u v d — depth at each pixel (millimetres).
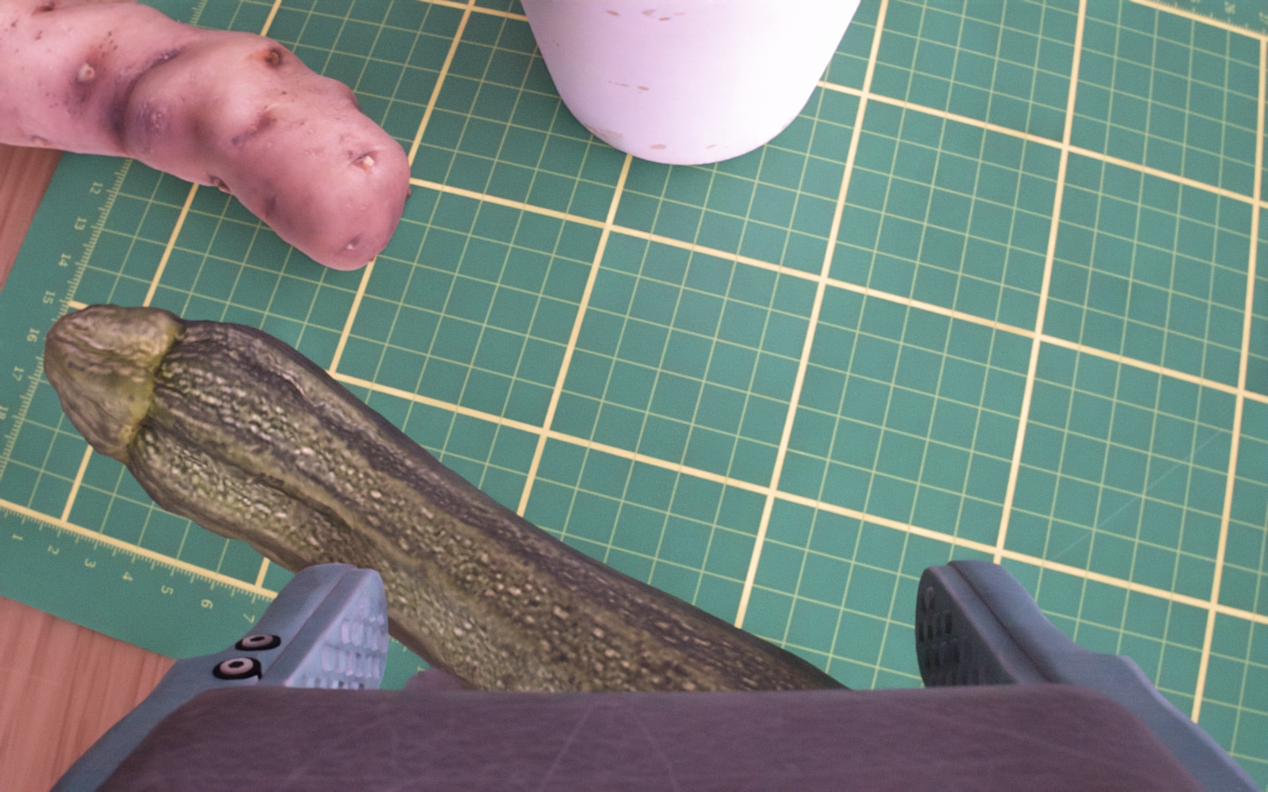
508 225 250
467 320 244
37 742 224
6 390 245
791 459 232
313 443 158
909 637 220
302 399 161
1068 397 233
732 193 249
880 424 233
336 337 244
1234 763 85
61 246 254
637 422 236
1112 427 230
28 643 230
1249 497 224
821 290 242
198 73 218
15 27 223
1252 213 243
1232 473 226
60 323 165
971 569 137
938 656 134
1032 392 233
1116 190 246
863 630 221
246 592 229
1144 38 257
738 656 135
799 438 233
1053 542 224
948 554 225
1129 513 225
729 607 224
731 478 231
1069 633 219
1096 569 222
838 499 229
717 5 173
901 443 232
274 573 230
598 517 230
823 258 244
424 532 152
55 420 242
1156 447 229
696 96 207
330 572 141
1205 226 242
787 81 211
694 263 245
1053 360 235
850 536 227
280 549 162
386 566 151
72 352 158
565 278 245
